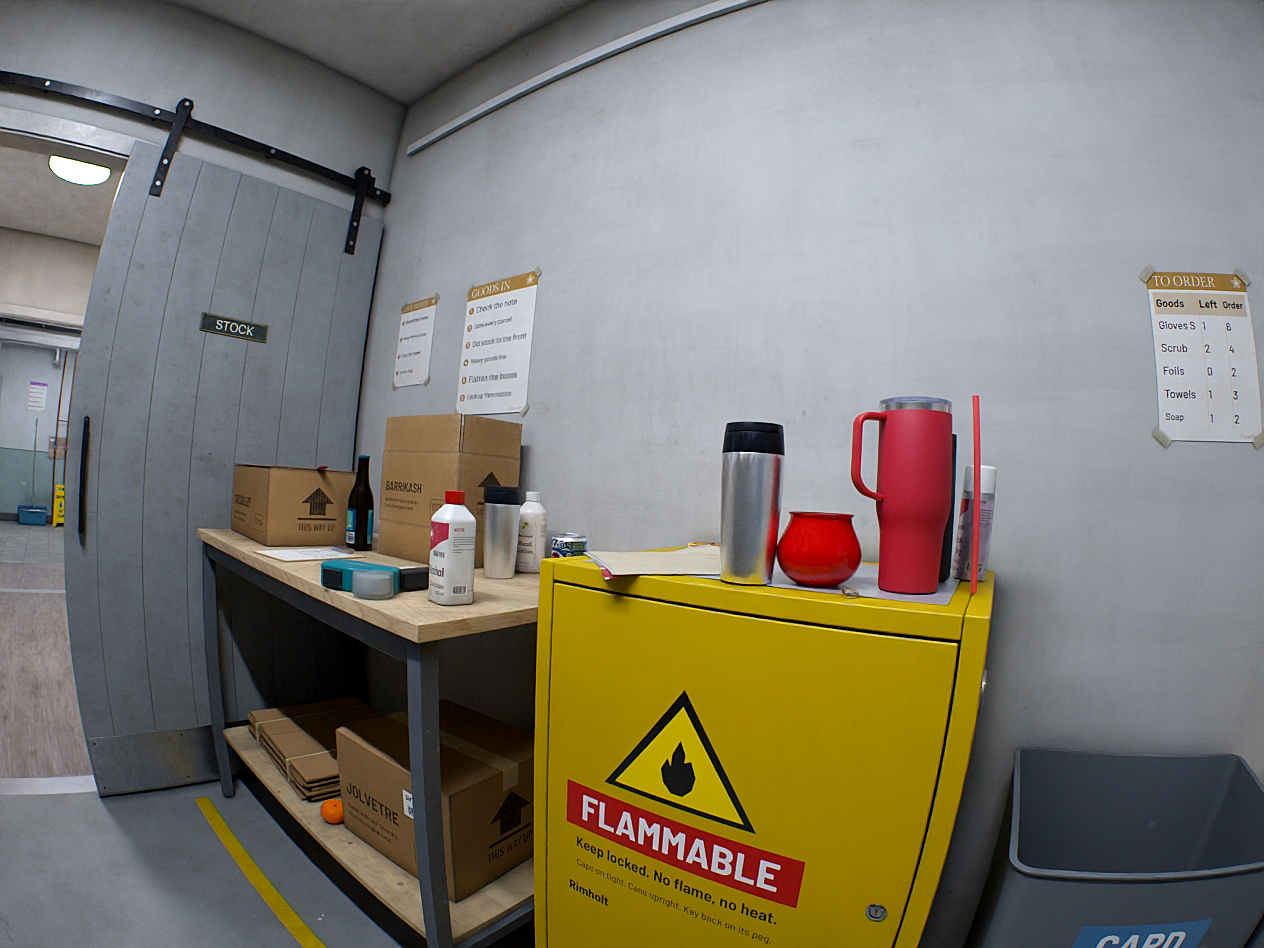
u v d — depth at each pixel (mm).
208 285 1516
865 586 709
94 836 925
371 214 2064
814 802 593
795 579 701
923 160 996
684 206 1304
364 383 2037
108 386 1268
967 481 783
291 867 1176
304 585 986
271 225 1675
